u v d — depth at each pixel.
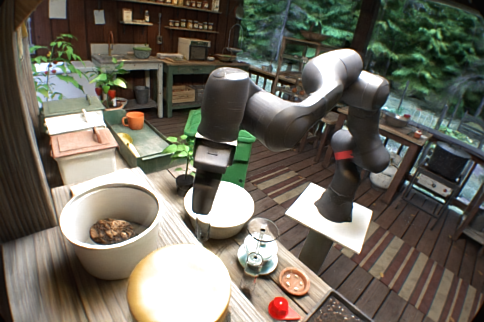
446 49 14.925
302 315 0.600
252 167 2.914
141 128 1.407
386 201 2.627
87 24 3.043
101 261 0.210
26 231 0.256
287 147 0.469
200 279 0.146
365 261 1.867
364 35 2.908
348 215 1.066
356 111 0.808
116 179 0.362
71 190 0.330
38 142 1.127
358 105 0.701
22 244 0.244
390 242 2.089
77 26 2.974
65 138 0.809
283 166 3.029
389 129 2.418
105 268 0.218
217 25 4.349
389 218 2.407
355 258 1.883
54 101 1.096
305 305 0.625
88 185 0.339
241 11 4.102
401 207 2.610
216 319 0.126
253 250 0.676
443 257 1.987
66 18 2.842
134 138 1.298
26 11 0.187
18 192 0.233
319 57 0.596
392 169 2.671
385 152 0.865
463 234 2.304
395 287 1.668
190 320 0.123
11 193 0.229
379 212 2.478
